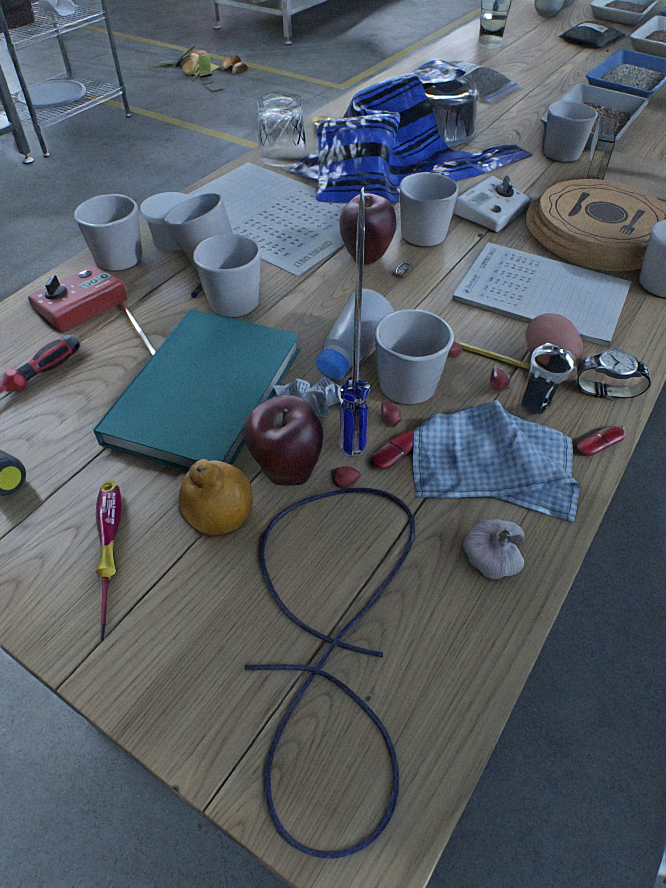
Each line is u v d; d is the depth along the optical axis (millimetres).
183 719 501
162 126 3368
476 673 526
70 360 777
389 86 1080
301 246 938
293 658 535
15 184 2959
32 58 4098
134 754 484
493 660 534
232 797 465
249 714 504
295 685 520
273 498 643
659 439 1922
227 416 682
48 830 1240
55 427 705
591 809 1268
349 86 3734
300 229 969
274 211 1004
